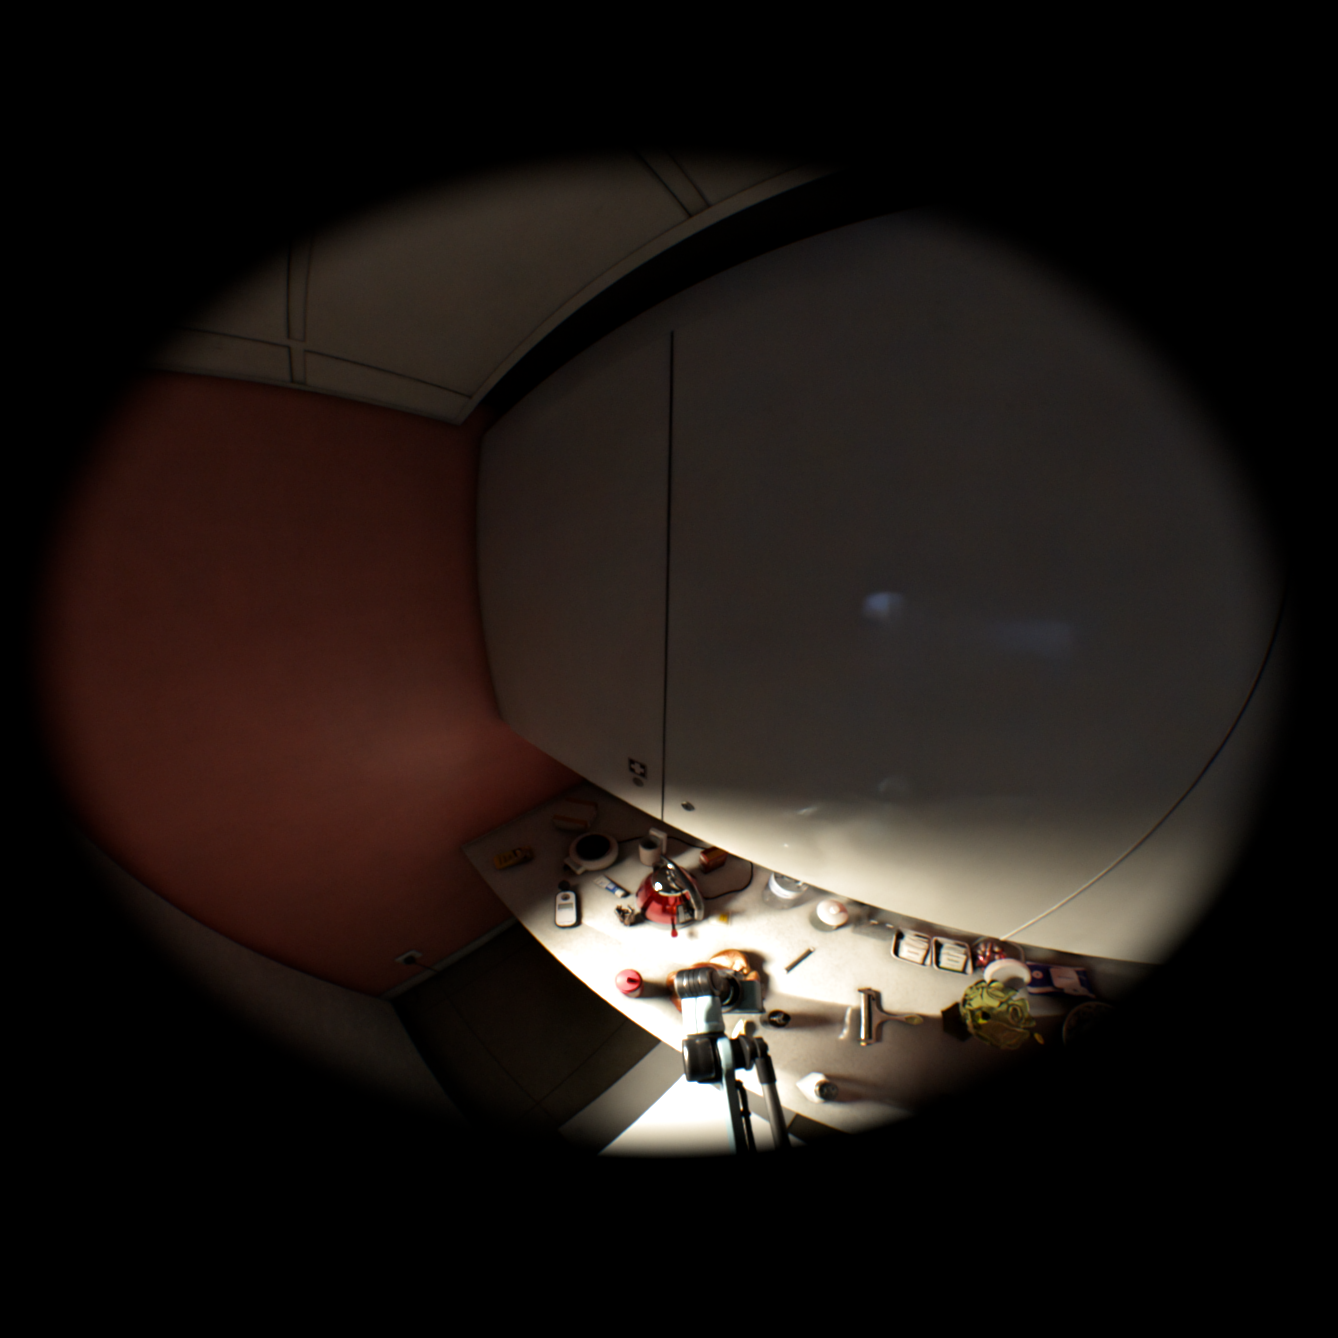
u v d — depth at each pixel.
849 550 0.208
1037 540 0.122
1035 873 0.129
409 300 0.145
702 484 0.268
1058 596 0.122
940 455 0.143
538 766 0.974
